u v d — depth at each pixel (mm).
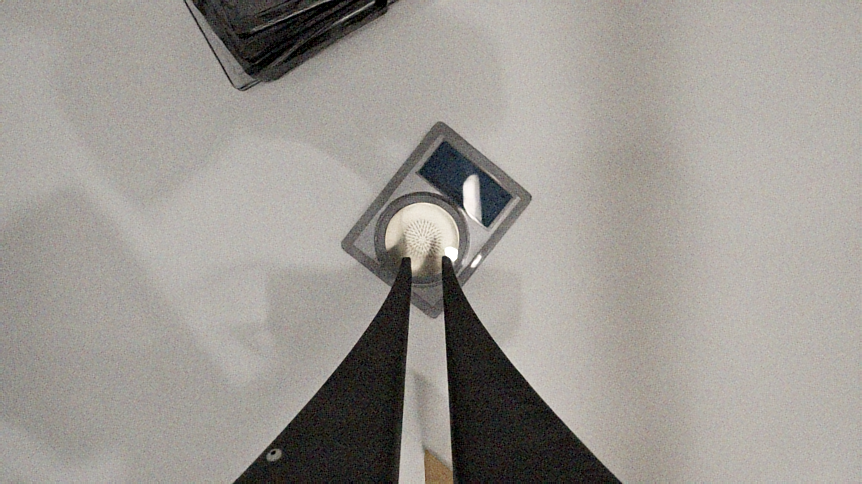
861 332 252
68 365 237
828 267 249
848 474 257
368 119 235
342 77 233
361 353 130
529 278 243
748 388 252
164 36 229
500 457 94
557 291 244
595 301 246
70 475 241
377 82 234
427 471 228
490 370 122
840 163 246
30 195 231
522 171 240
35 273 234
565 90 238
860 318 252
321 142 235
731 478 255
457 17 233
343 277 240
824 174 246
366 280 240
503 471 91
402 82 234
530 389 115
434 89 235
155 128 231
